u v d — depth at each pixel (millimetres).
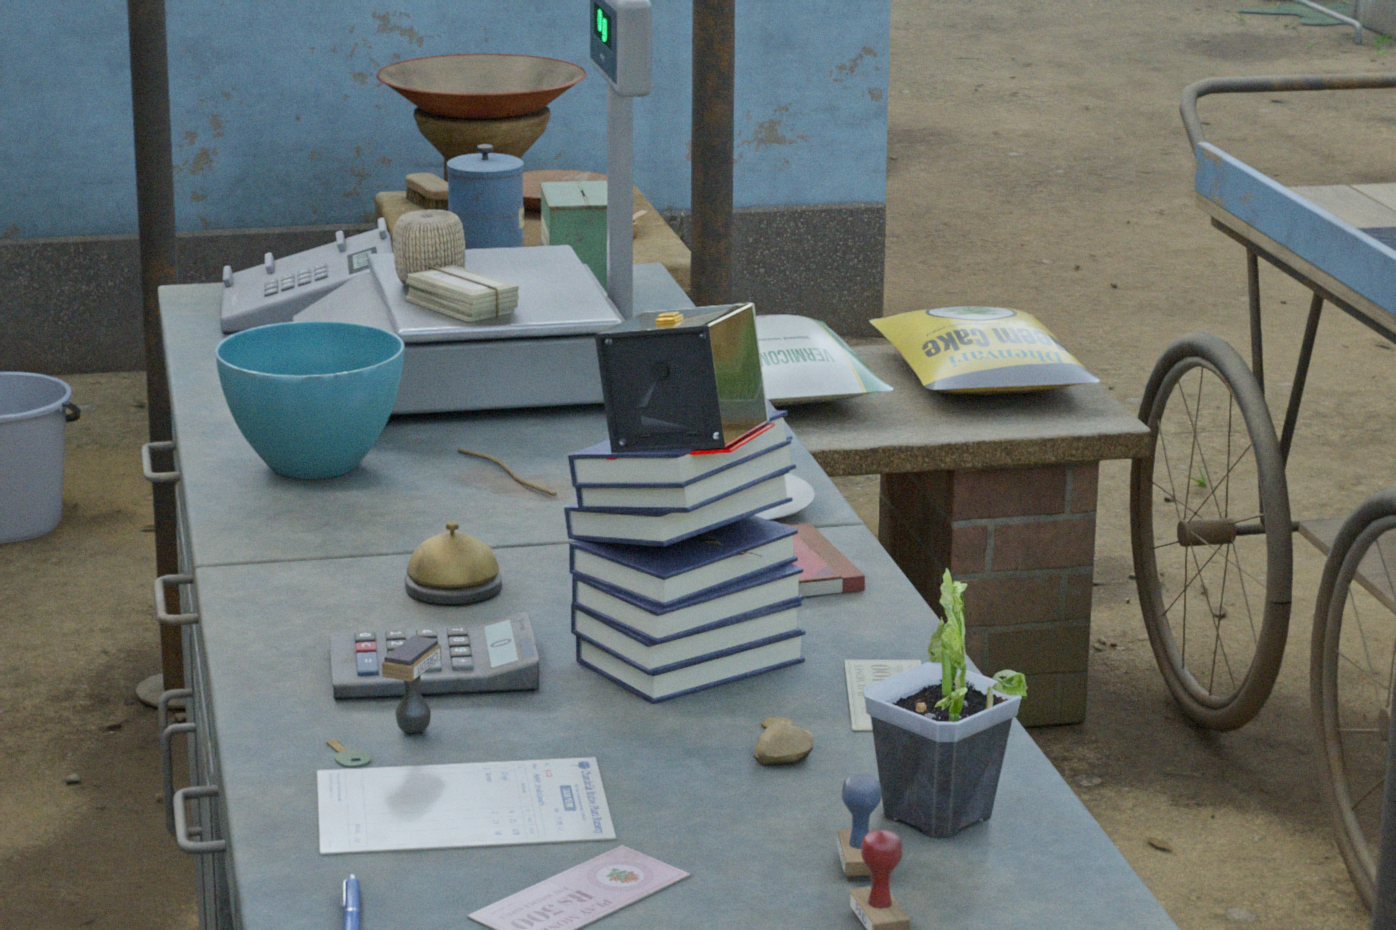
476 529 2706
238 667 2387
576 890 2009
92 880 3918
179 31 5942
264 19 5970
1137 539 4626
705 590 2323
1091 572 4360
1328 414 5941
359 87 6055
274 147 6058
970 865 2055
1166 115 8769
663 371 2267
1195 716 4403
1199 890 3922
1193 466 5620
